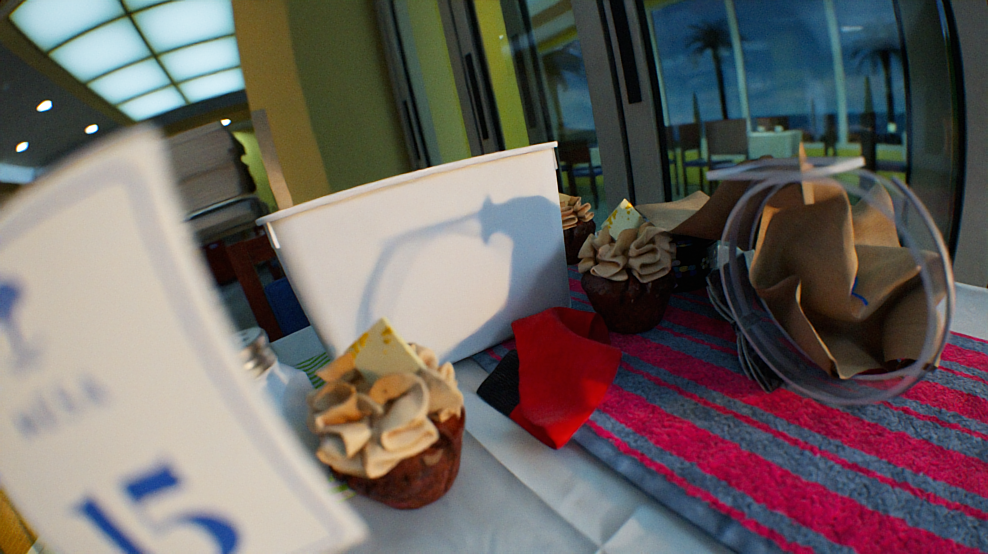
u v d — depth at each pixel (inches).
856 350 6.13
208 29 87.50
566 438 6.78
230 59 119.13
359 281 8.54
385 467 4.80
